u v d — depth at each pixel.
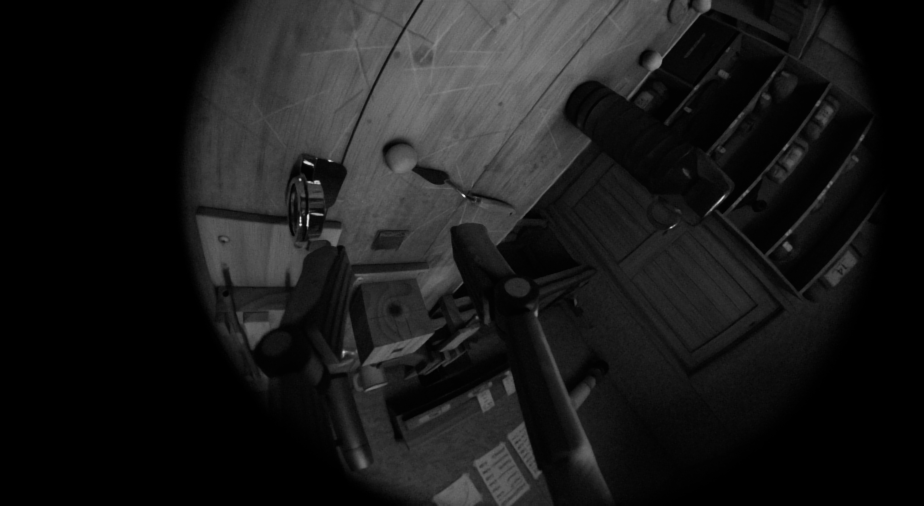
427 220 0.300
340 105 0.152
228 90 0.094
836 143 1.088
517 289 0.057
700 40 1.512
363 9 0.120
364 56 0.140
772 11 0.971
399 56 0.155
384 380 0.572
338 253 0.063
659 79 1.871
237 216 0.138
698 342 1.519
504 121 0.257
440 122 0.214
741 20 1.334
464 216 0.337
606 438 1.239
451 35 0.165
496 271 0.063
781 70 1.170
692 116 1.599
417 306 0.317
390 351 0.269
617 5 0.220
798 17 0.844
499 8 0.168
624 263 2.006
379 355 0.260
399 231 0.281
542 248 2.488
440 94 0.195
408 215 0.274
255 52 0.094
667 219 1.877
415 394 0.914
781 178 1.170
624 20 0.239
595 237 2.231
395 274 0.315
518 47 0.202
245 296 0.167
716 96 1.698
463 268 0.073
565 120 0.310
